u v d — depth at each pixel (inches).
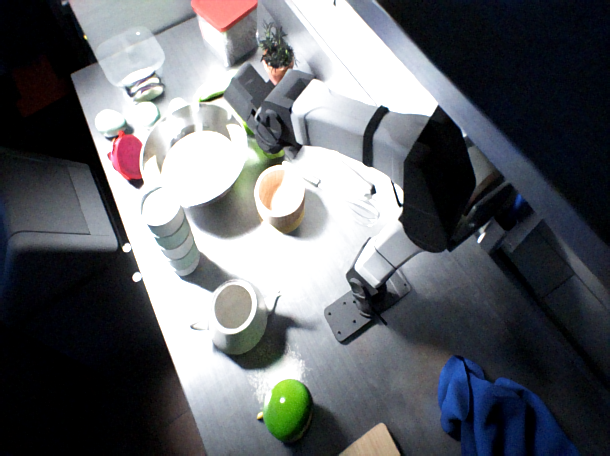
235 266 33.47
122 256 46.45
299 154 38.73
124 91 42.76
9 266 37.98
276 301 29.37
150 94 41.04
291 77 20.94
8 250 37.45
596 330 24.65
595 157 11.95
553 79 13.43
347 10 35.08
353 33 35.69
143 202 27.01
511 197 24.96
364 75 36.84
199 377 29.48
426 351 30.19
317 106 19.15
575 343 26.65
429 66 14.12
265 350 30.32
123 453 59.14
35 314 43.42
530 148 12.12
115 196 36.73
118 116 38.63
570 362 26.21
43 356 55.63
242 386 29.17
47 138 67.03
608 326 23.73
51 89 65.05
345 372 29.55
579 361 25.90
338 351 30.24
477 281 31.94
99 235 44.37
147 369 64.54
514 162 12.42
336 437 27.61
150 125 38.90
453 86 13.47
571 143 12.19
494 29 14.61
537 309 27.48
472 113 13.18
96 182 50.59
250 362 29.93
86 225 43.90
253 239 34.60
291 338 30.72
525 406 25.97
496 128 12.55
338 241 34.44
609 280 11.08
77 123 69.13
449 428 26.82
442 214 16.71
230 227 35.15
